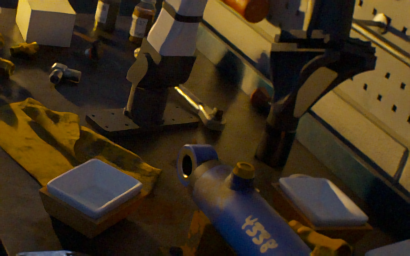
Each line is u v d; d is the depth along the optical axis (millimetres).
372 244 1334
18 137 1426
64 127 1467
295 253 1071
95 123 1504
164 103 1529
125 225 1252
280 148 1493
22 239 1173
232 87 1791
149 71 1471
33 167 1346
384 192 1410
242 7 1683
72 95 1612
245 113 1686
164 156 1464
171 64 1469
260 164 1504
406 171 1427
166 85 1522
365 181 1451
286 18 1690
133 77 1506
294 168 1514
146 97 1511
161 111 1532
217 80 1810
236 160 1500
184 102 1678
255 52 1823
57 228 1212
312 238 1172
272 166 1505
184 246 1209
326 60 1094
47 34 1794
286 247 1081
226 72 1842
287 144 1493
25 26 1801
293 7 1671
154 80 1470
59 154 1400
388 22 1472
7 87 1590
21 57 1726
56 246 1174
